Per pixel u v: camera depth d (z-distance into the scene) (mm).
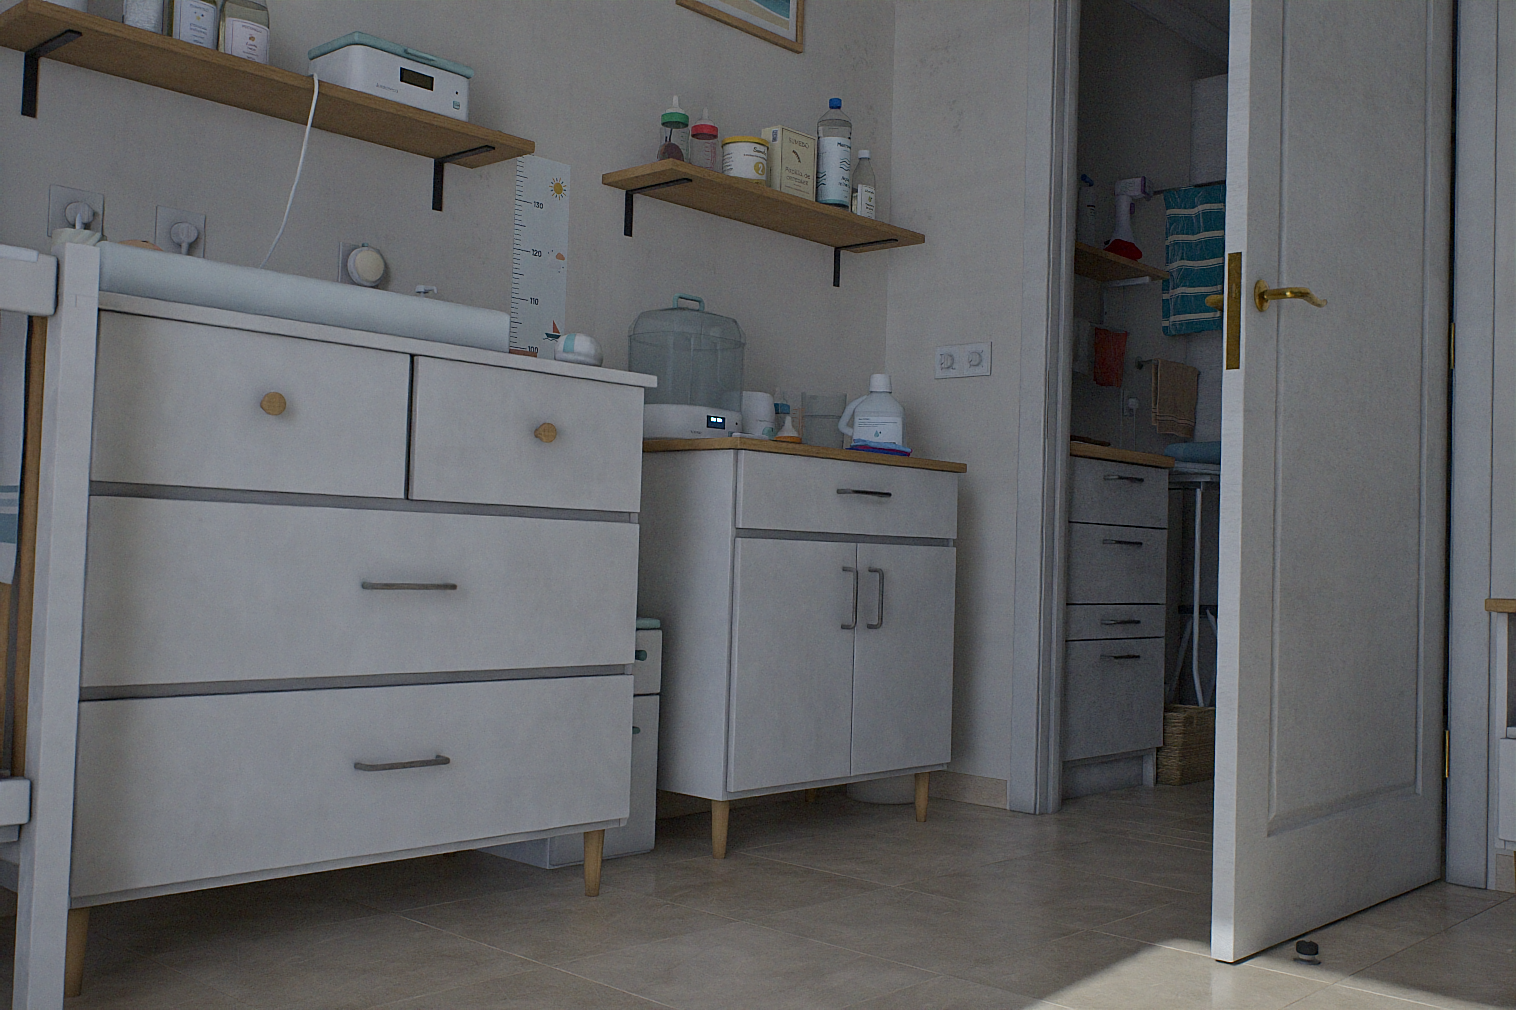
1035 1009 1968
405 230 2807
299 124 2645
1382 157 2665
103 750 1870
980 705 3632
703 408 3069
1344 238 2535
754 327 3519
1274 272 2322
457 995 1948
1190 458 4469
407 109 2576
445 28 2875
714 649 2863
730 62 3461
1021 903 2581
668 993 1987
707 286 3403
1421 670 2806
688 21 3361
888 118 3902
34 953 1676
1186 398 4970
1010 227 3642
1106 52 4736
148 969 2020
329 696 2105
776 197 3249
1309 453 2424
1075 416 4590
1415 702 2800
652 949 2205
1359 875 2570
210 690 1995
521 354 2541
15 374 1801
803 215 3394
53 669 1692
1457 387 2895
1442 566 2885
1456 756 2862
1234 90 2274
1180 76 5106
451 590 2258
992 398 3653
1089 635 3736
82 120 2364
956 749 3673
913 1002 1982
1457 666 2869
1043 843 3144
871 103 3849
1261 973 2180
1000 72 3686
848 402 3776
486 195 2946
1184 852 3095
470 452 2285
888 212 3901
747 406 3283
